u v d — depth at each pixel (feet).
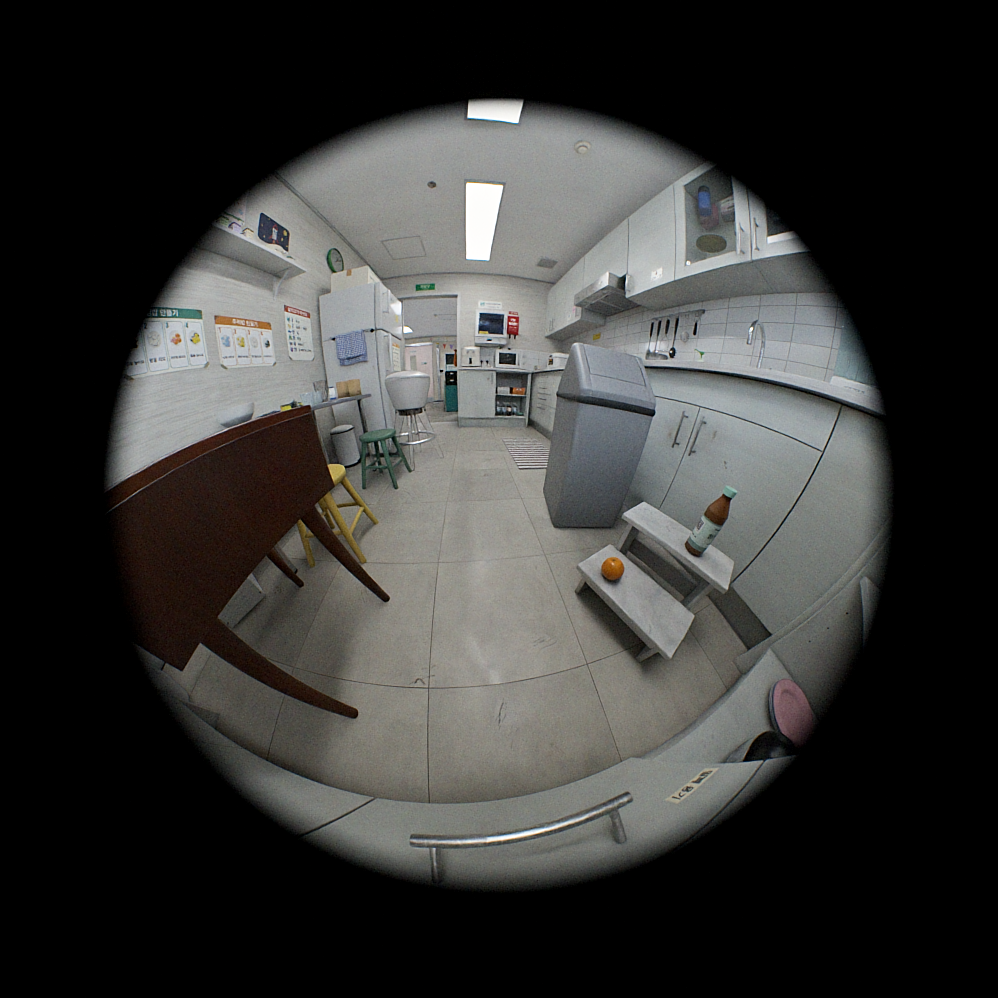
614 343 5.091
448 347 18.704
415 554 2.536
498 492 4.050
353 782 0.439
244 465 0.491
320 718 0.757
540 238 3.704
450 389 13.260
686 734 0.490
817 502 0.556
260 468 0.580
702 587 1.264
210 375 1.083
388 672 1.267
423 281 6.103
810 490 0.622
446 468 4.998
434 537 2.849
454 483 4.315
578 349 2.104
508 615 1.887
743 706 0.441
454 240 3.867
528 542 2.850
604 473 2.563
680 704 0.895
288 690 0.507
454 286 6.486
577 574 2.351
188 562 0.224
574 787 0.398
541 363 9.080
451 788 0.568
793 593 0.679
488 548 2.722
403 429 6.351
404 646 1.504
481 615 1.875
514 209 2.520
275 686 0.452
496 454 6.012
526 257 4.900
